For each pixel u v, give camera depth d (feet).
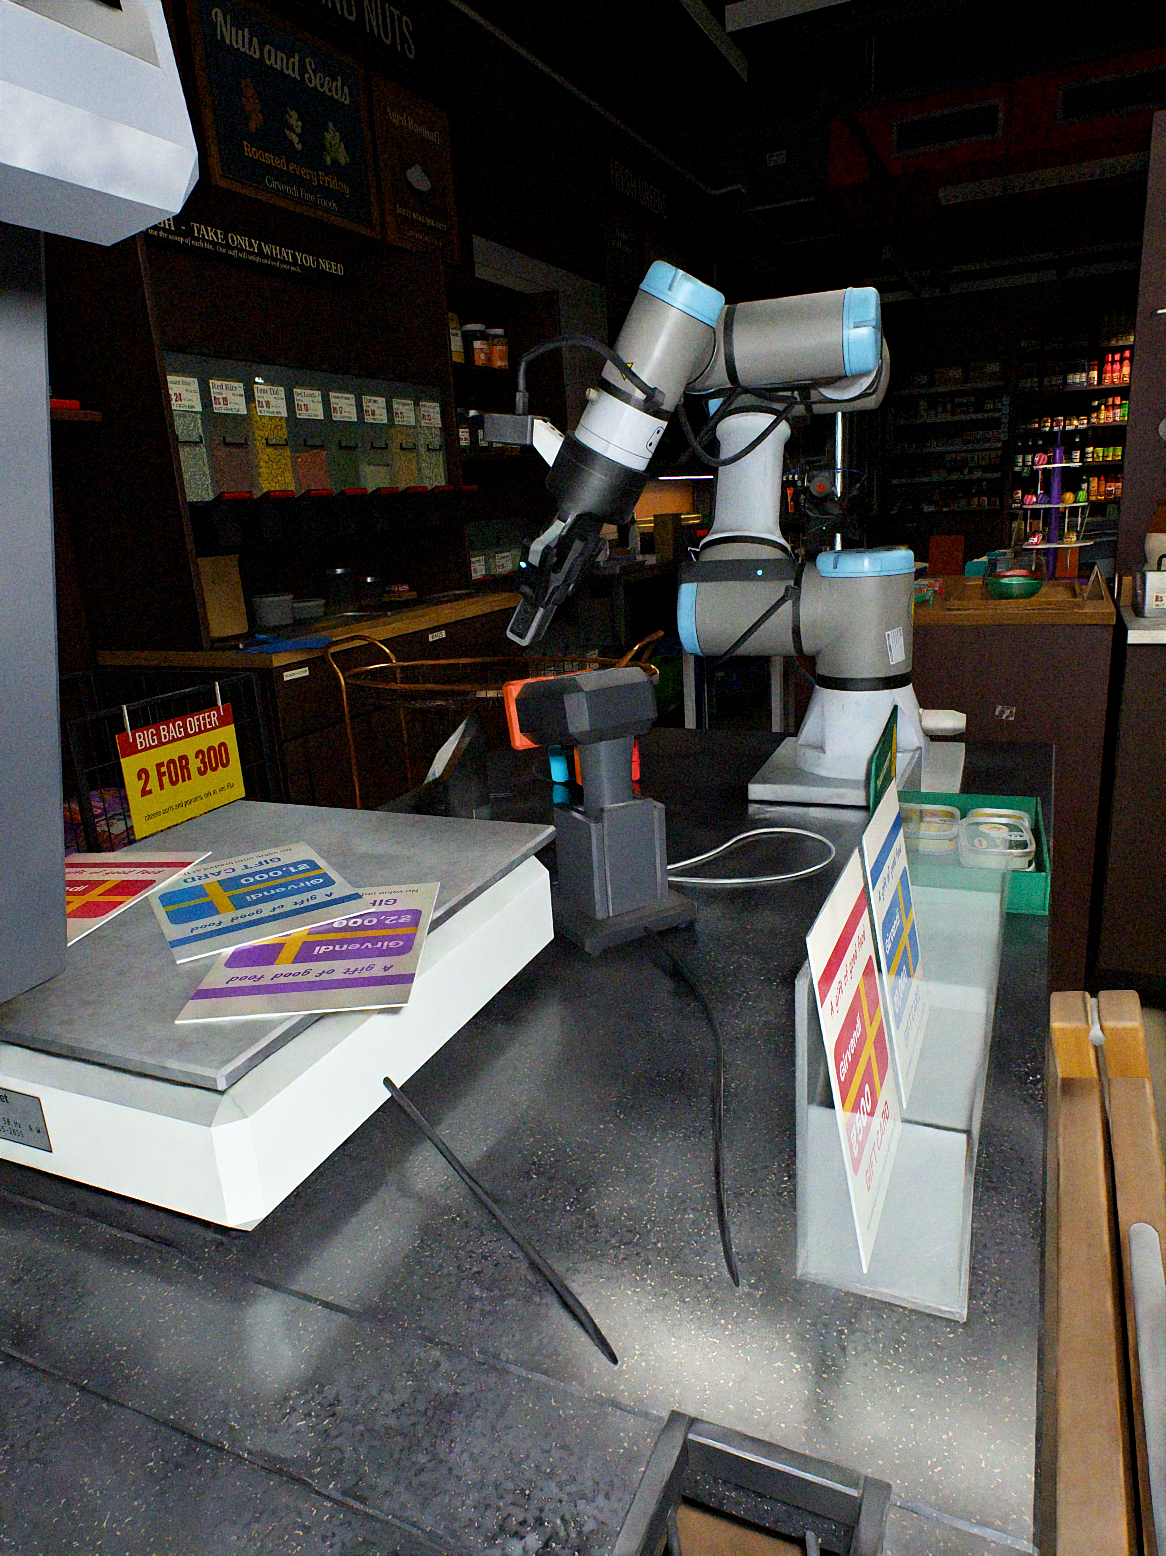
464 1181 1.391
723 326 2.609
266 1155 1.300
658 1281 1.243
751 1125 1.535
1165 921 7.130
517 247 13.766
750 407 3.227
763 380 2.669
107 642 7.964
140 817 6.406
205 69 8.616
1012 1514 0.939
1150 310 7.771
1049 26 19.406
